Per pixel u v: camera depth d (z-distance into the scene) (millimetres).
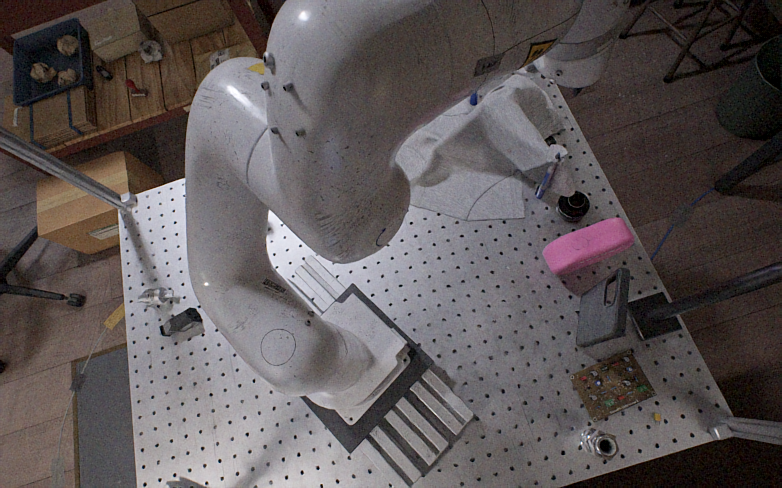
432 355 669
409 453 627
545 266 689
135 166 1621
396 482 583
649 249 1441
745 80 1380
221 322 393
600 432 550
